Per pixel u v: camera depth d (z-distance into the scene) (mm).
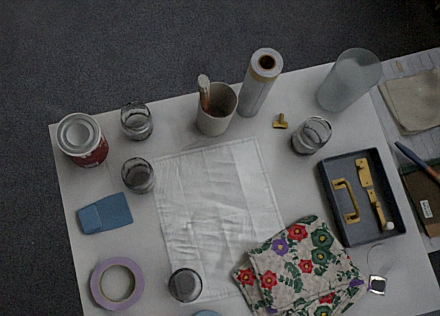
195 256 773
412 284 770
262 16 1723
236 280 747
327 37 1707
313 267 742
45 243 1512
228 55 1683
